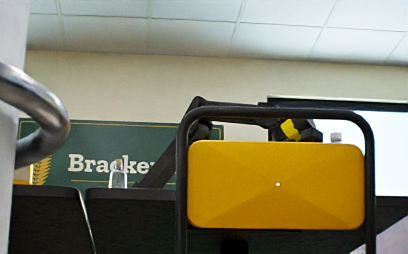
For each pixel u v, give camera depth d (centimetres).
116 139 542.7
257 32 533.3
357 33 533.2
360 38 540.6
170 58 568.7
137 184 219.8
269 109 144.6
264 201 141.2
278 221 141.1
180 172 141.2
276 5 496.2
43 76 554.2
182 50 561.6
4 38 58.7
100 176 532.4
